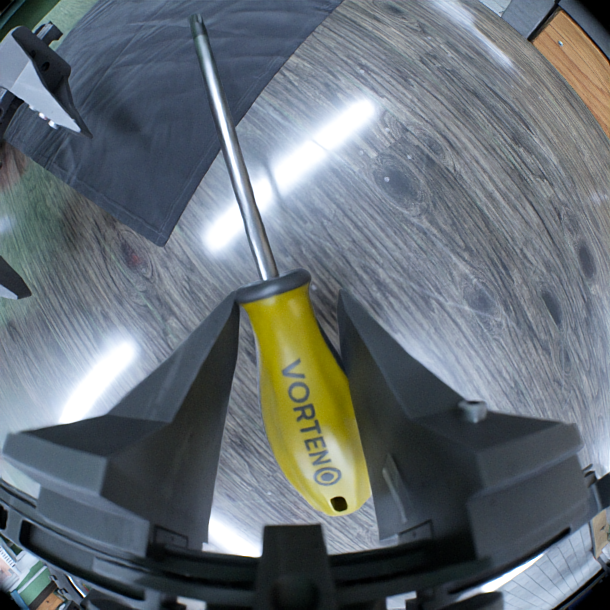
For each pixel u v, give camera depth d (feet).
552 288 0.460
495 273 0.473
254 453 0.544
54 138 0.532
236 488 0.557
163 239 0.521
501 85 0.428
